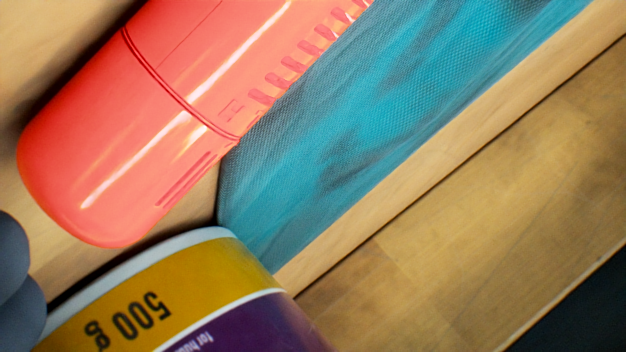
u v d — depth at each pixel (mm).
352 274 552
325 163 427
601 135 592
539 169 582
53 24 246
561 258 566
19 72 251
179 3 251
